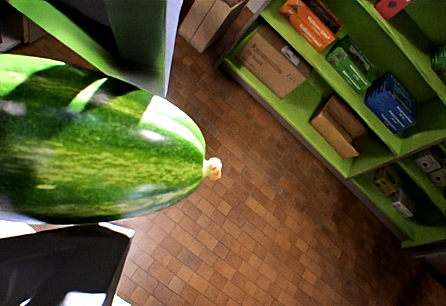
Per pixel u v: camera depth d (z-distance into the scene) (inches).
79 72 2.19
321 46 54.20
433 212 74.82
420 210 79.16
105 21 2.17
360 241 67.91
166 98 54.78
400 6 41.78
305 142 69.01
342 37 62.68
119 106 2.11
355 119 71.24
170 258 44.13
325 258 60.32
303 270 56.26
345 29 61.23
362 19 58.24
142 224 43.90
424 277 76.58
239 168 57.60
